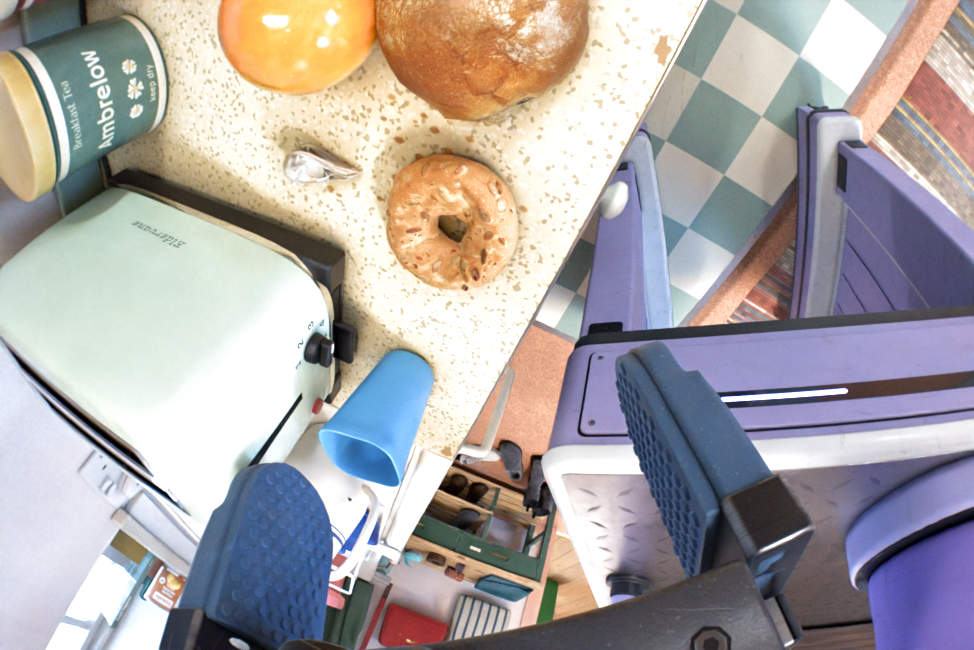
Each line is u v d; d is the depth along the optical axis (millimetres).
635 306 491
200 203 294
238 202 307
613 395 331
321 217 297
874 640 387
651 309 1074
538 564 1958
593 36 179
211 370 214
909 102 670
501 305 307
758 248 1074
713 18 743
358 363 398
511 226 242
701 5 153
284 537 98
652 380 82
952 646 143
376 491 616
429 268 270
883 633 199
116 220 252
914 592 184
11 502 309
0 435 286
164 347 205
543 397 1715
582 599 3343
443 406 405
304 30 143
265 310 253
